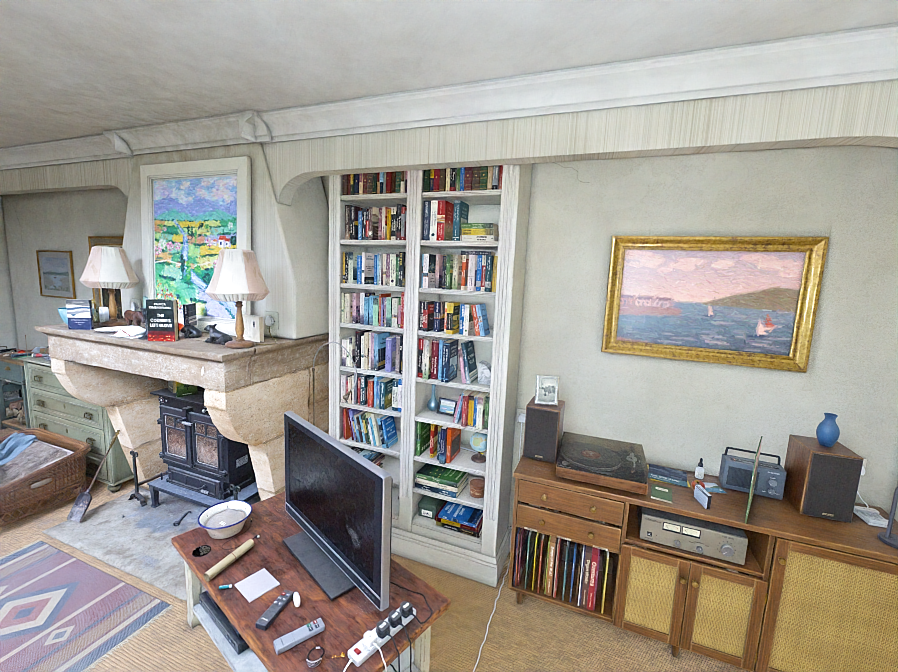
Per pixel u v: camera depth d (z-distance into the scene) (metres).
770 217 2.017
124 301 3.101
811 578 1.727
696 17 1.330
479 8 1.328
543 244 2.439
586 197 2.320
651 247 2.200
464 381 2.388
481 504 2.440
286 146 2.412
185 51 1.675
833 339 1.981
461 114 1.974
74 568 2.430
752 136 1.586
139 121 2.552
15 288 4.699
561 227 2.390
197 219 2.671
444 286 2.361
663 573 1.948
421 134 2.090
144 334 2.396
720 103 1.611
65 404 3.318
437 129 2.055
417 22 1.416
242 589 1.749
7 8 1.430
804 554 1.726
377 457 2.772
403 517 2.639
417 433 2.551
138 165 2.866
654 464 2.329
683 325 2.200
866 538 1.720
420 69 1.748
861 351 1.947
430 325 2.448
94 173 3.103
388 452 2.631
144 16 1.445
